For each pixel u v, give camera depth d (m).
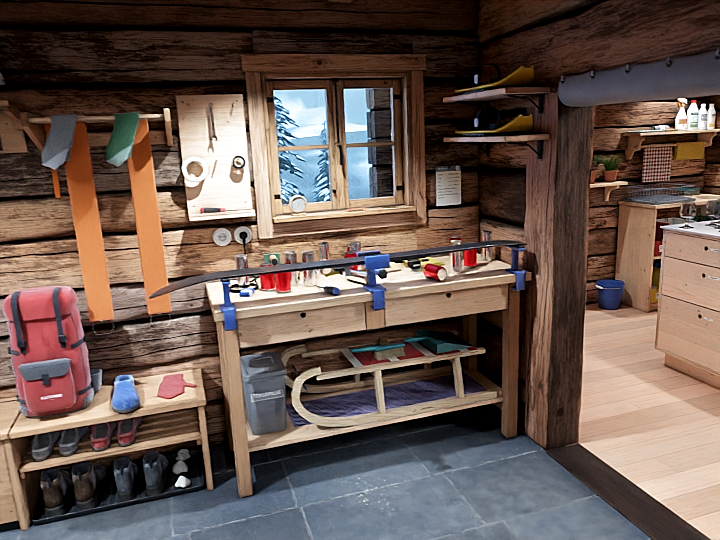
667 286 3.662
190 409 2.870
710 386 3.475
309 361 3.102
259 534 2.347
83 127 2.362
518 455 2.837
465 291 2.742
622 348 4.121
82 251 2.455
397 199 3.137
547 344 2.759
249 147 2.775
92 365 2.752
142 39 2.543
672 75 1.885
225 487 2.675
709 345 3.414
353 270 2.723
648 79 1.981
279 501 2.554
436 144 3.074
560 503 2.458
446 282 2.652
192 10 2.583
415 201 3.082
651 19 1.975
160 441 2.572
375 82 2.970
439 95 3.028
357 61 2.835
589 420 3.137
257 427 2.689
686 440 2.899
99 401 2.581
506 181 2.948
